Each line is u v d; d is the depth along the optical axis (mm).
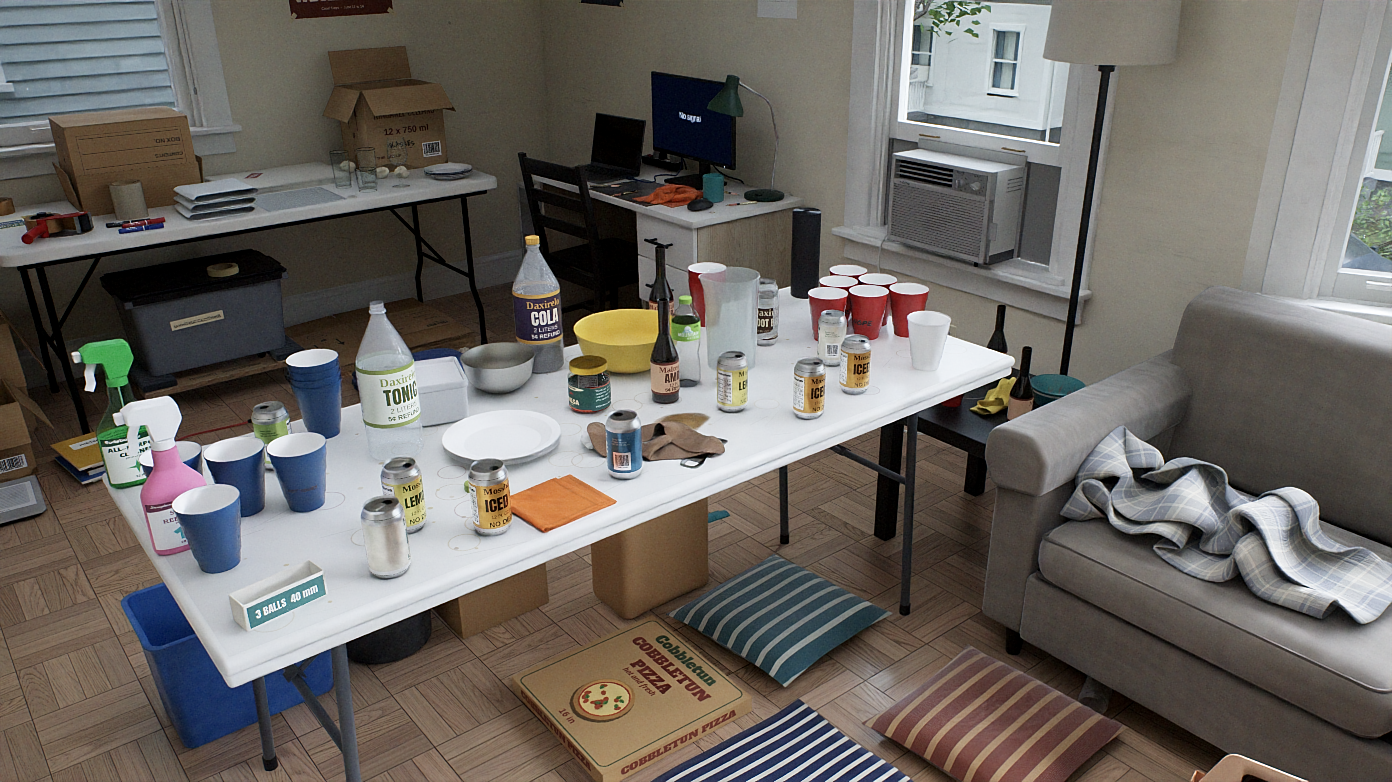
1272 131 2715
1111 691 2464
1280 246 2788
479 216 5361
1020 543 2488
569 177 4017
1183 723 2255
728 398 2216
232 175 4393
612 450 1938
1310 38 2606
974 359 2506
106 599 2918
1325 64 2597
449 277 5341
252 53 4454
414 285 5233
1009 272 3407
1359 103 2615
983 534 3197
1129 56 2620
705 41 4328
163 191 3990
